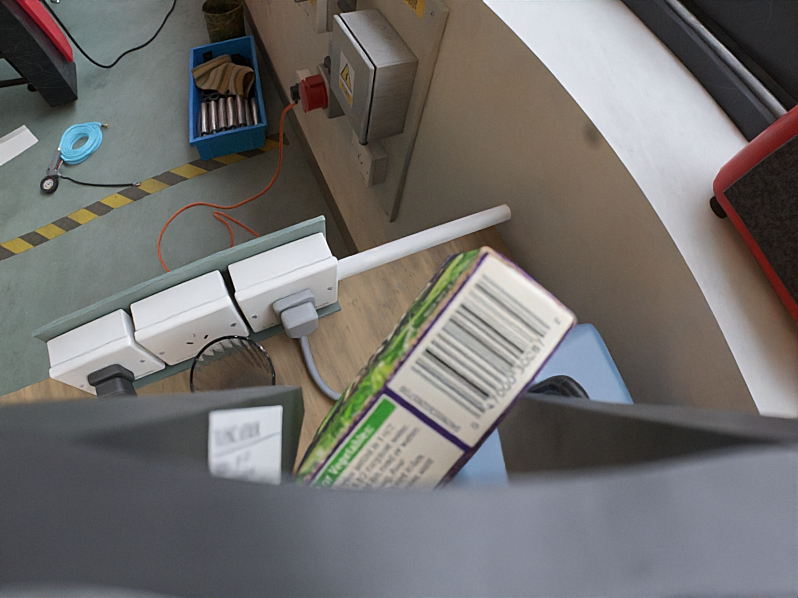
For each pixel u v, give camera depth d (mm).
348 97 612
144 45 1616
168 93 1526
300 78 1044
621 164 318
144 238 1293
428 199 696
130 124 1450
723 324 276
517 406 103
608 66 367
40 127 1395
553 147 387
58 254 1223
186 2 1772
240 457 62
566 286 450
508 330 92
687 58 396
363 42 522
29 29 1152
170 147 1431
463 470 256
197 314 319
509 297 91
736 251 306
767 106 353
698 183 326
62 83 1318
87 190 1324
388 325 441
